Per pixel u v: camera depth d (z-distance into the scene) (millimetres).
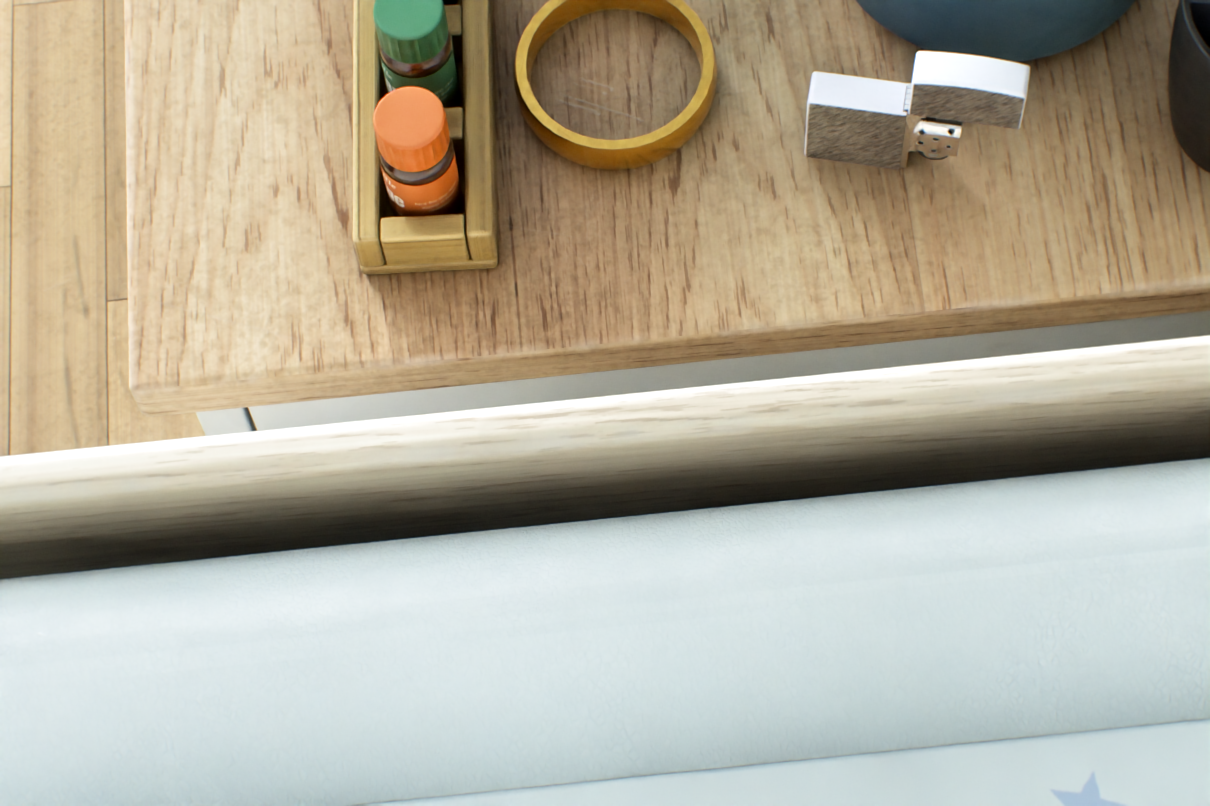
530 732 751
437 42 872
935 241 897
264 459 747
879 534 743
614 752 754
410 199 875
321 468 747
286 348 889
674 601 740
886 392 748
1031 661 750
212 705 744
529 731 751
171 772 751
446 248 883
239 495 756
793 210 905
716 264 897
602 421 747
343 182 916
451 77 897
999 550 741
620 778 758
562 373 902
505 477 762
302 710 746
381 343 889
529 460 753
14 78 1954
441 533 797
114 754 748
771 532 745
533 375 902
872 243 898
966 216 901
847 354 938
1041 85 922
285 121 927
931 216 901
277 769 752
